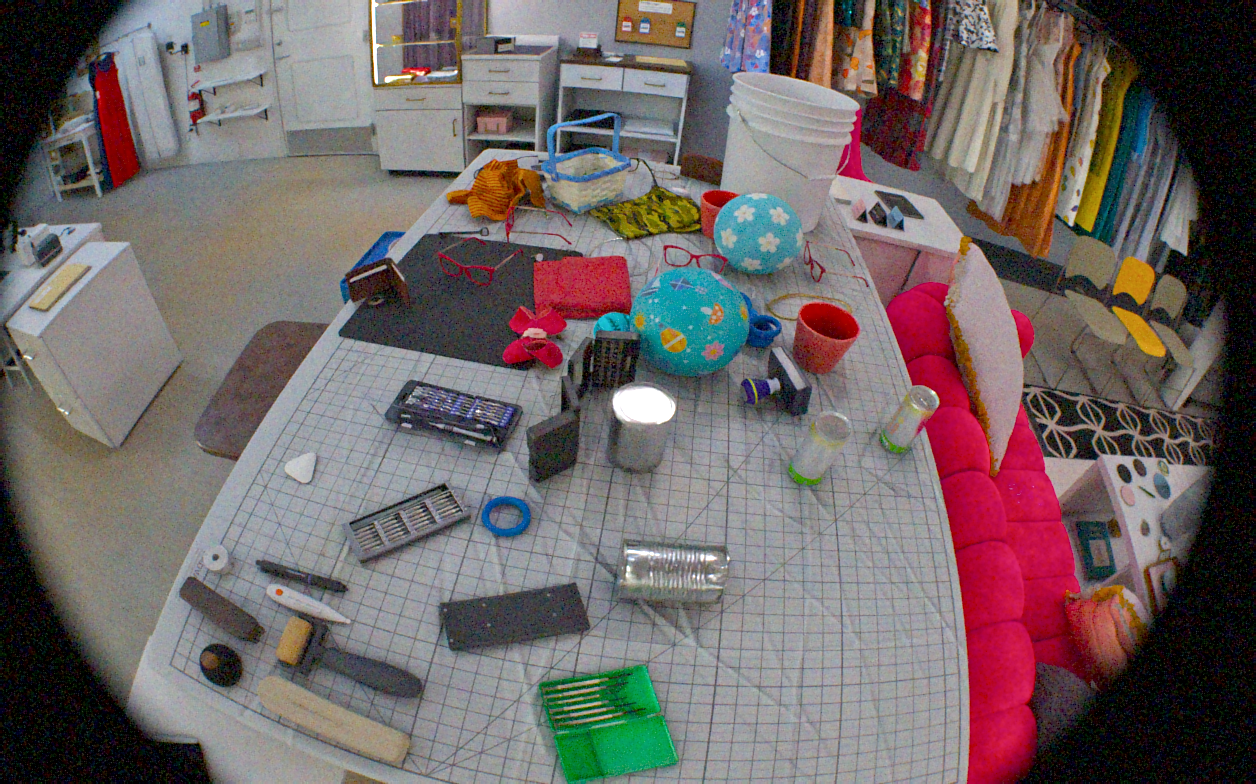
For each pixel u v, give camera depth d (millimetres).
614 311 981
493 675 508
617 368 814
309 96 3491
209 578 530
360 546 599
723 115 3362
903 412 735
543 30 3063
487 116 3239
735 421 816
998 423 1343
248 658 463
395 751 398
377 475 696
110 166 3442
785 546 656
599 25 3004
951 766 389
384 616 545
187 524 1459
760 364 916
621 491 712
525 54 2823
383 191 3345
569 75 2937
